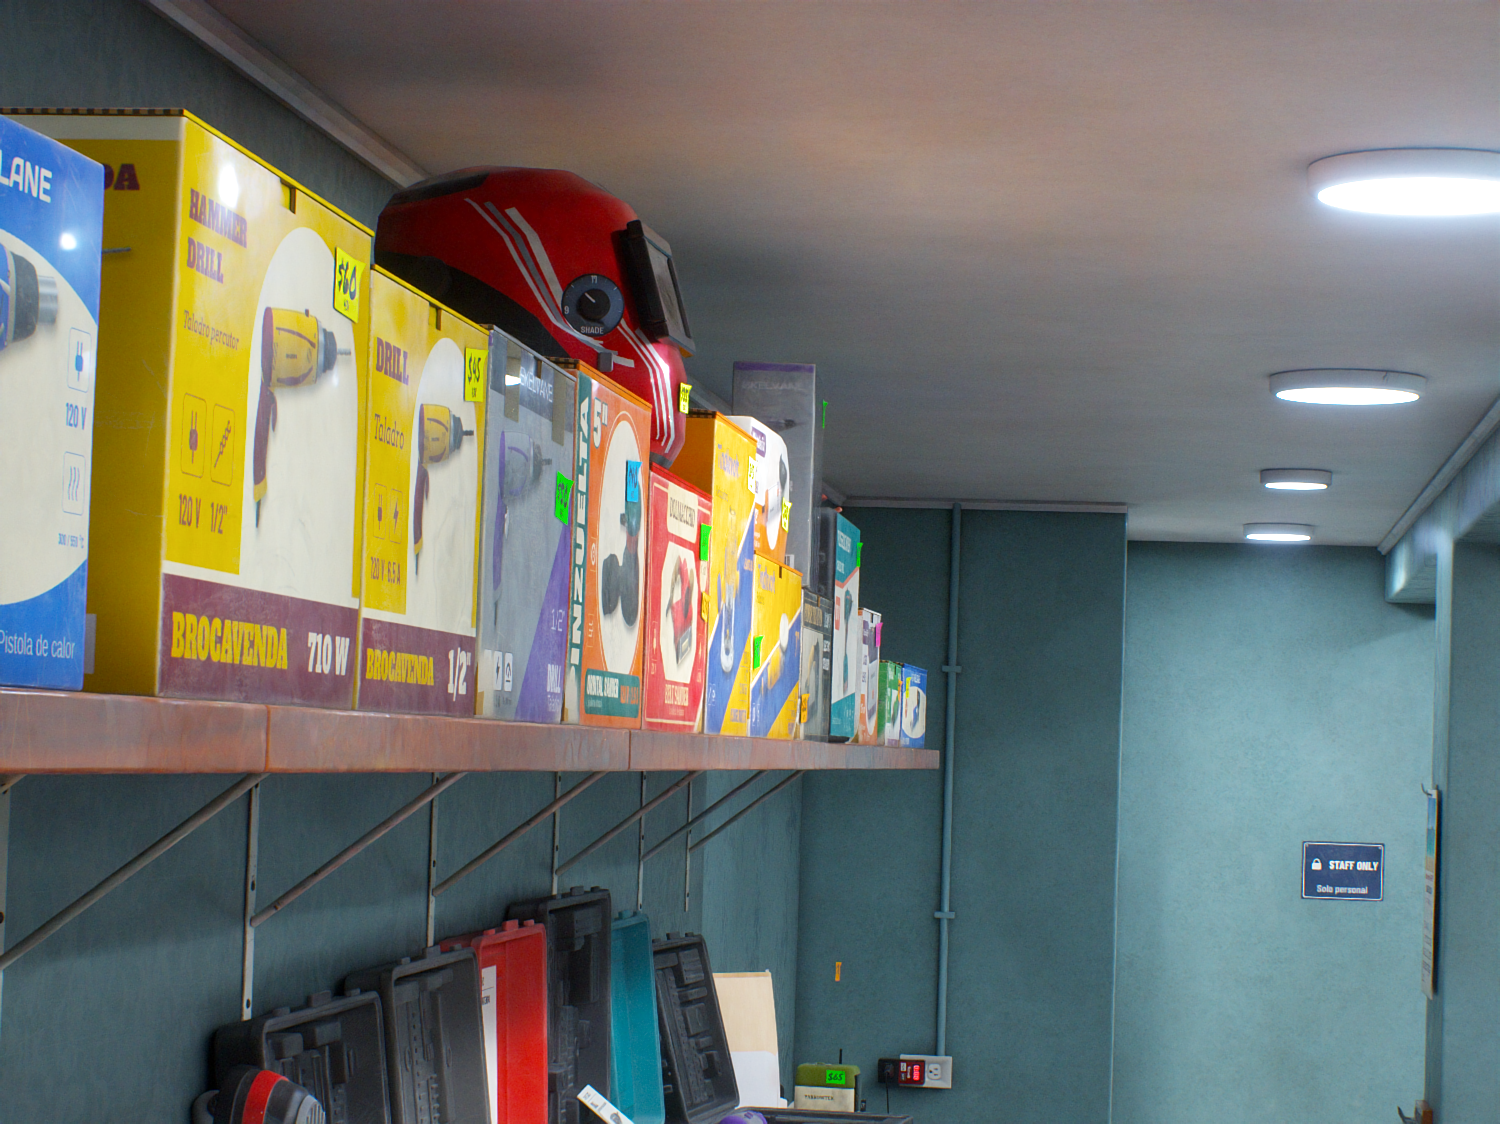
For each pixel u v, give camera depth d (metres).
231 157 1.623
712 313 4.704
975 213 3.769
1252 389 5.424
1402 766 9.043
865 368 5.310
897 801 7.894
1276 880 9.068
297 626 1.766
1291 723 9.086
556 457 2.458
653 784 5.367
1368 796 9.050
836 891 7.900
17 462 1.338
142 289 1.545
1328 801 9.062
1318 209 3.664
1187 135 3.260
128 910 2.741
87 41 2.586
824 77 3.039
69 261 1.386
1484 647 6.609
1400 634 9.063
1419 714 9.045
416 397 2.022
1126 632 9.153
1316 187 3.370
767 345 5.053
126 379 1.544
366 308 1.894
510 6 2.789
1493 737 6.597
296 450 1.753
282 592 1.736
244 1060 2.953
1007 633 7.884
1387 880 9.031
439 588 2.091
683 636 3.083
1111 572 7.862
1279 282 4.223
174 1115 2.879
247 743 1.585
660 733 2.798
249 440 1.668
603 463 2.652
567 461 2.504
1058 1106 7.809
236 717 1.566
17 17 2.433
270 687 1.719
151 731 1.439
